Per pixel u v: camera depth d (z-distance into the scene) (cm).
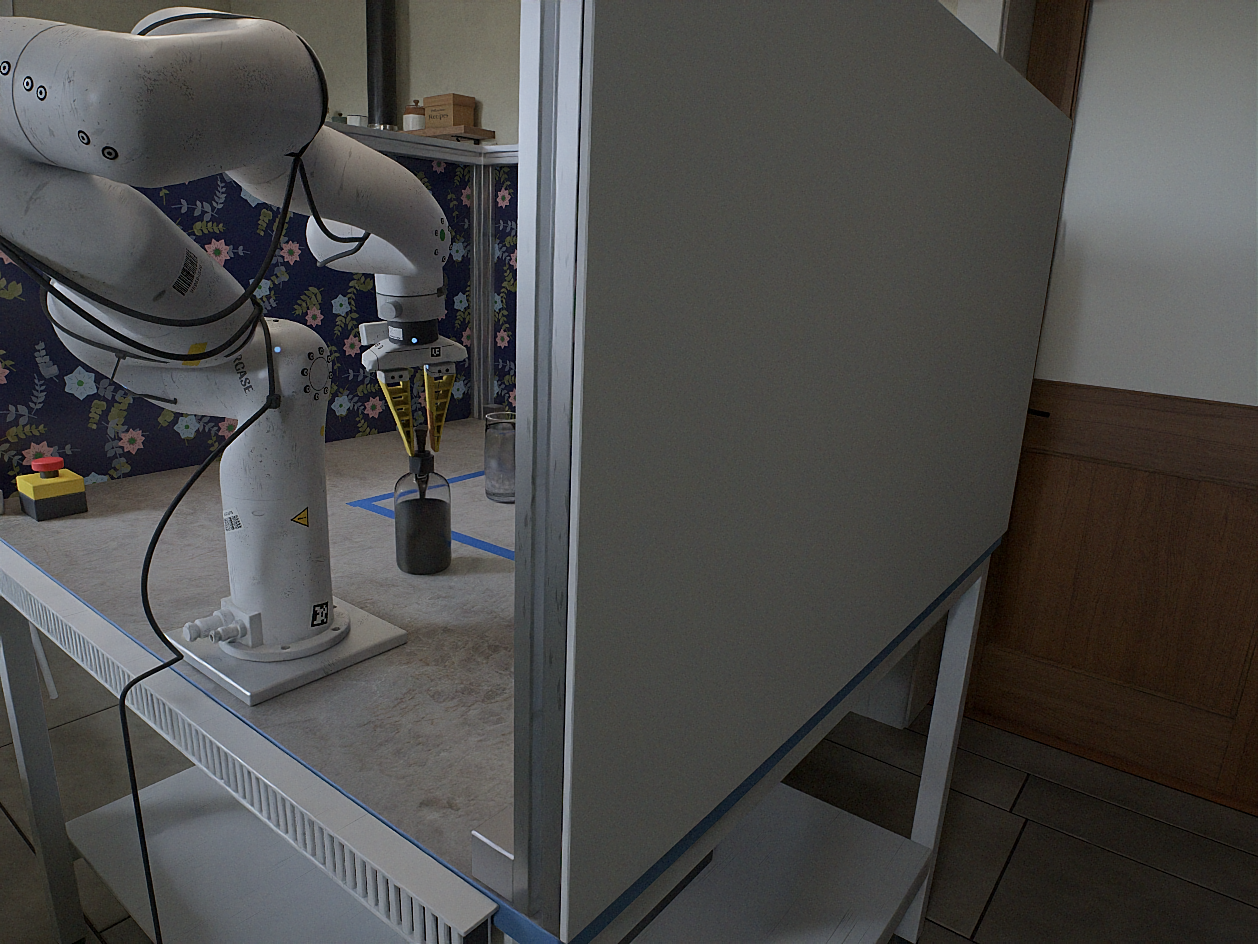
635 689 48.8
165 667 73.2
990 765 206.6
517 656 46.0
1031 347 118.8
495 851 51.1
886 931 125.4
